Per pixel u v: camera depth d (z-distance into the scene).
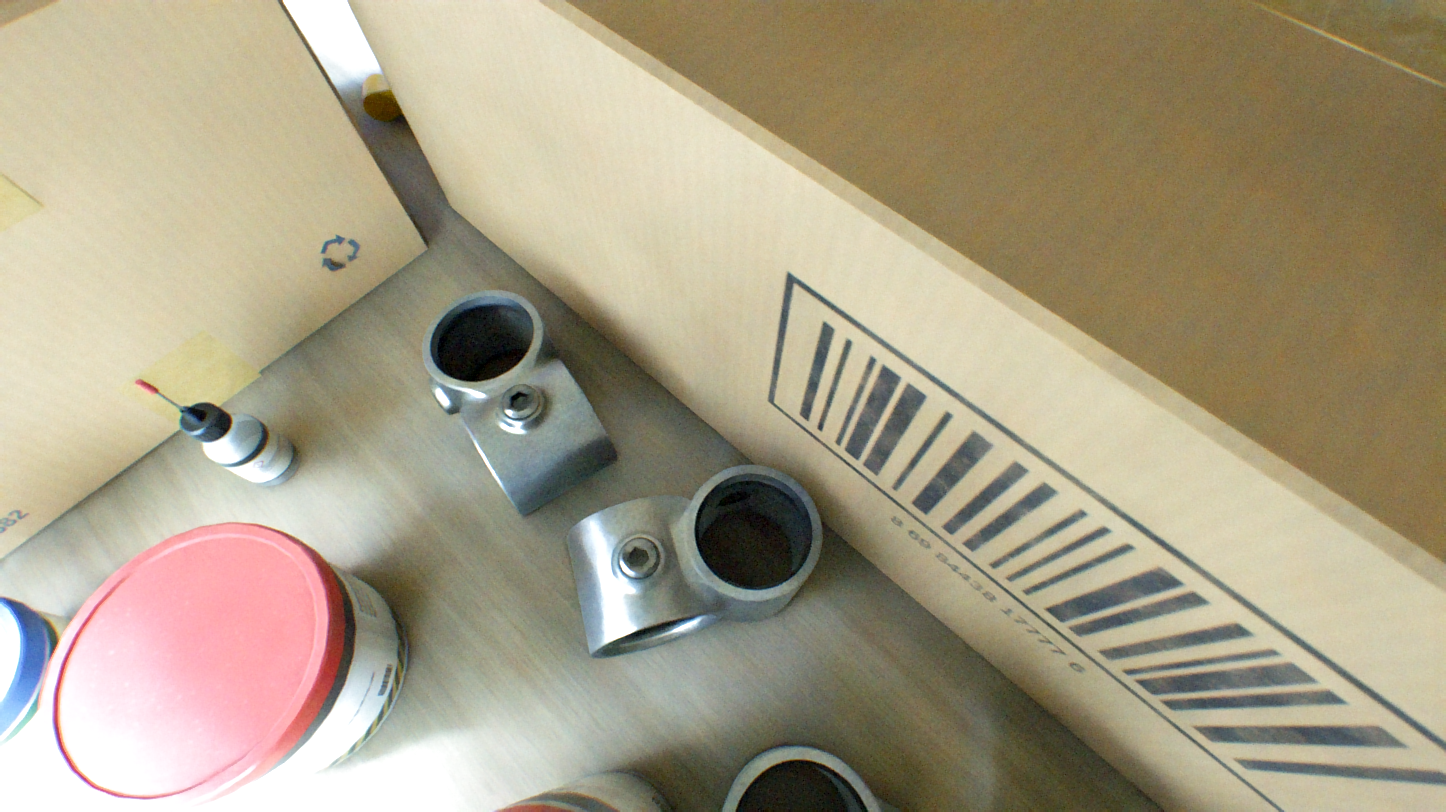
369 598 0.295
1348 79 0.184
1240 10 0.198
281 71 0.299
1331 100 0.180
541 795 0.187
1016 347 0.159
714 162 0.194
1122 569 0.190
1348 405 0.138
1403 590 0.130
